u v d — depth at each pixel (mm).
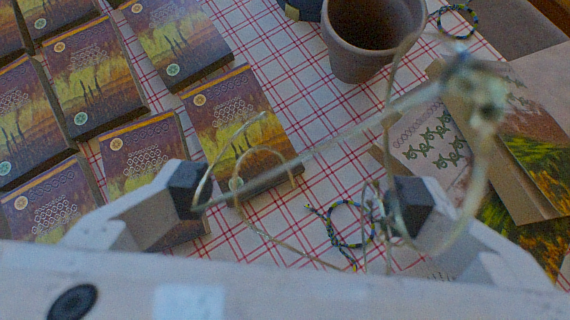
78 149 346
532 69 328
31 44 393
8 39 377
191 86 367
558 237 208
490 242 67
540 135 225
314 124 344
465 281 68
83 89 351
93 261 53
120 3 402
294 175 318
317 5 354
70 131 337
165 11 379
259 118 84
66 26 384
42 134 335
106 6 409
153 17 377
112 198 312
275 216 316
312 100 353
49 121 339
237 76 346
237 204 85
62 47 370
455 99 237
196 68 351
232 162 316
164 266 52
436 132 237
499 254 64
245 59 374
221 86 343
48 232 305
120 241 68
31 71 362
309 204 317
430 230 82
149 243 87
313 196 321
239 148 320
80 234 66
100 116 339
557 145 225
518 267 61
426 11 263
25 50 379
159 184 85
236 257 307
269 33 383
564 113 309
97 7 395
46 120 340
